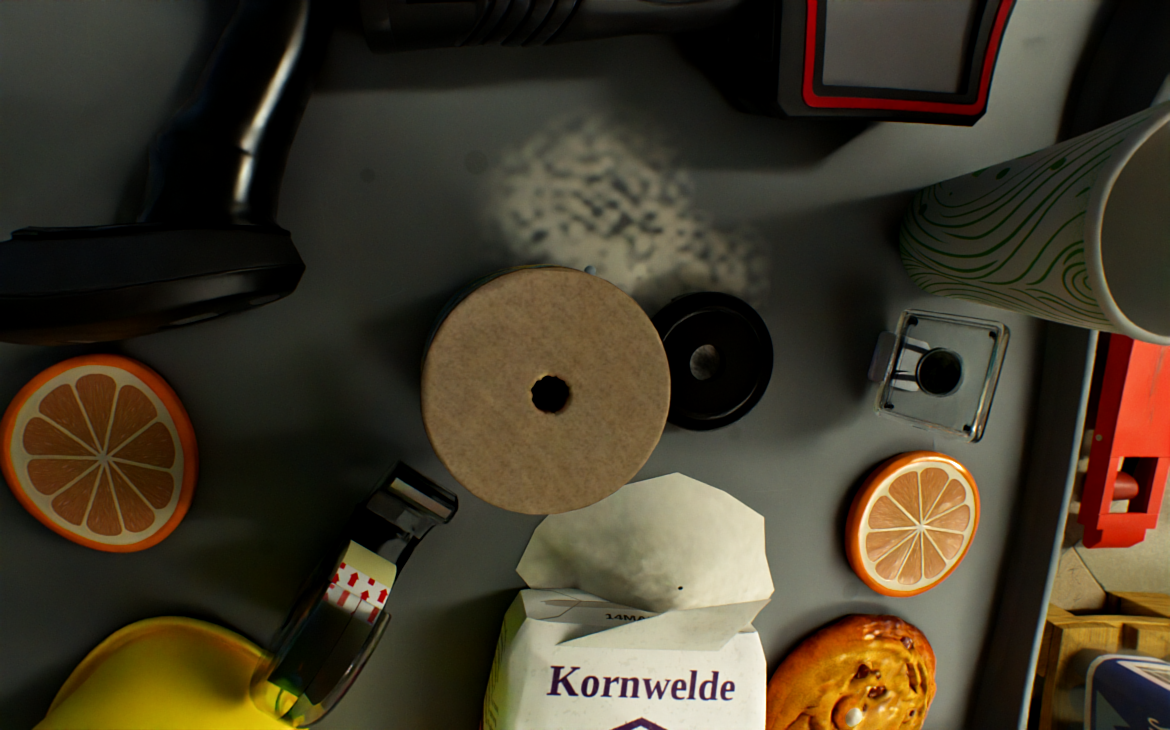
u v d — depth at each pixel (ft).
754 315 0.851
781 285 0.889
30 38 0.664
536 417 0.553
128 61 0.679
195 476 0.756
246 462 0.784
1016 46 0.906
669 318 0.828
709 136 0.834
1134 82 0.906
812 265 0.893
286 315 0.766
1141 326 0.660
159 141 0.602
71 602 0.764
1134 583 5.057
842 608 1.001
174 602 0.792
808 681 0.954
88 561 0.760
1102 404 4.482
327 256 0.765
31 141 0.675
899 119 0.708
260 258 0.624
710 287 0.866
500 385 0.542
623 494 0.881
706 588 0.853
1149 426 4.441
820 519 0.965
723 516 0.909
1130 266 0.729
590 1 0.632
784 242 0.879
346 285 0.774
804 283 0.895
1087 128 0.943
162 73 0.689
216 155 0.606
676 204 0.840
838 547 0.980
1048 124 0.940
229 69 0.608
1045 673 4.489
